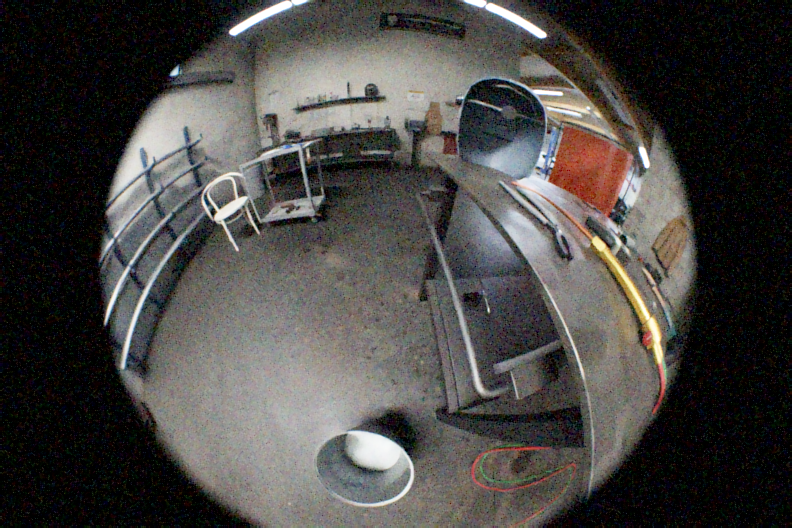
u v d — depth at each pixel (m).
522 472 0.281
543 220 0.205
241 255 1.334
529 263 0.146
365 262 1.331
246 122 1.744
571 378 0.631
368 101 2.373
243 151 2.044
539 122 0.205
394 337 0.936
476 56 1.388
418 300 1.104
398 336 0.941
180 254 1.057
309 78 1.686
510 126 0.354
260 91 1.491
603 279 0.134
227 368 0.617
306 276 1.204
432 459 0.462
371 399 0.689
